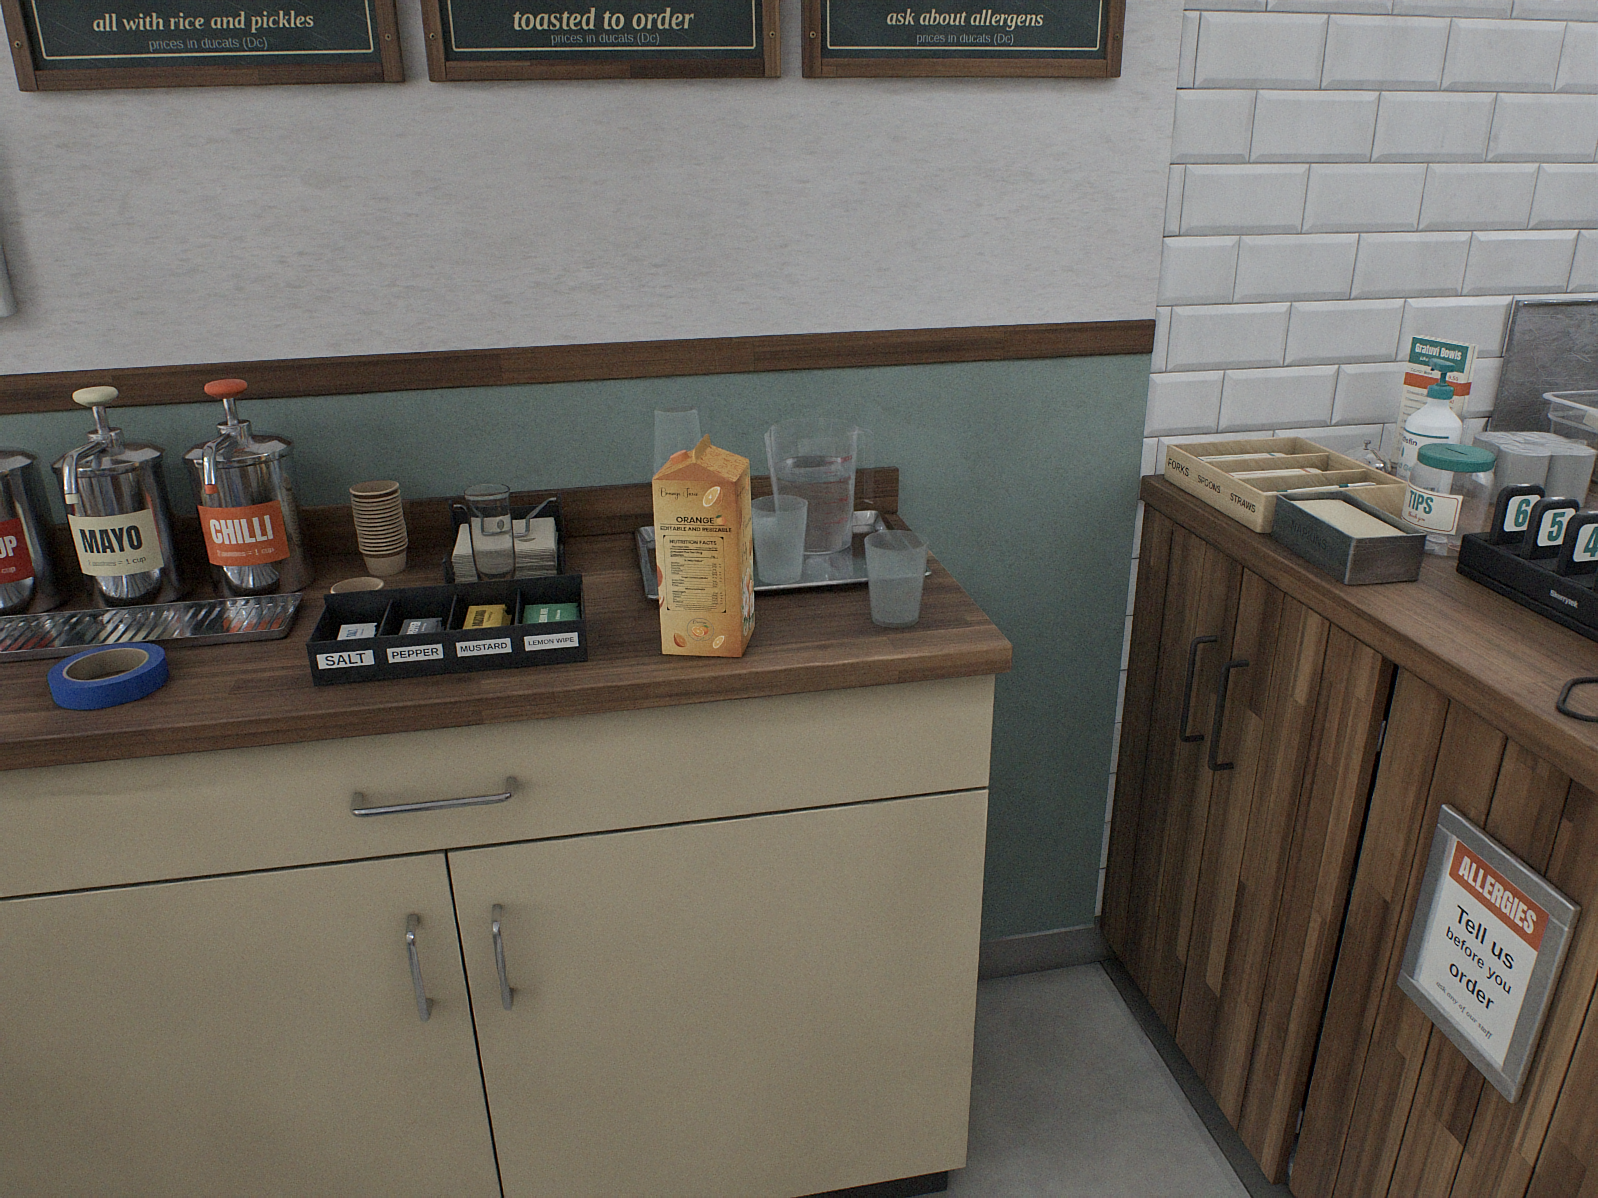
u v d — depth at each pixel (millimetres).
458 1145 1419
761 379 1624
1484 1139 1199
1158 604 1788
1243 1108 1651
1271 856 1530
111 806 1169
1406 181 1699
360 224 1450
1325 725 1389
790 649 1277
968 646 1278
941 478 1732
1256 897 1575
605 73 1419
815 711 1286
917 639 1298
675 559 1222
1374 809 1345
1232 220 1670
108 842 1183
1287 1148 1564
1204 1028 1749
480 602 1318
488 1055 1376
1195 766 1715
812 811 1335
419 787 1228
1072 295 1665
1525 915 1117
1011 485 1759
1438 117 1671
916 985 1463
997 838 2003
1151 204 1637
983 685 1316
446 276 1493
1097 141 1589
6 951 1206
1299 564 1419
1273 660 1490
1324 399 1808
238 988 1276
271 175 1409
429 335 1516
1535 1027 1106
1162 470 1801
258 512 1388
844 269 1589
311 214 1434
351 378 1511
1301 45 1594
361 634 1248
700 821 1317
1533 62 1667
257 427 1516
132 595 1391
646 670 1232
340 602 1286
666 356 1580
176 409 1488
